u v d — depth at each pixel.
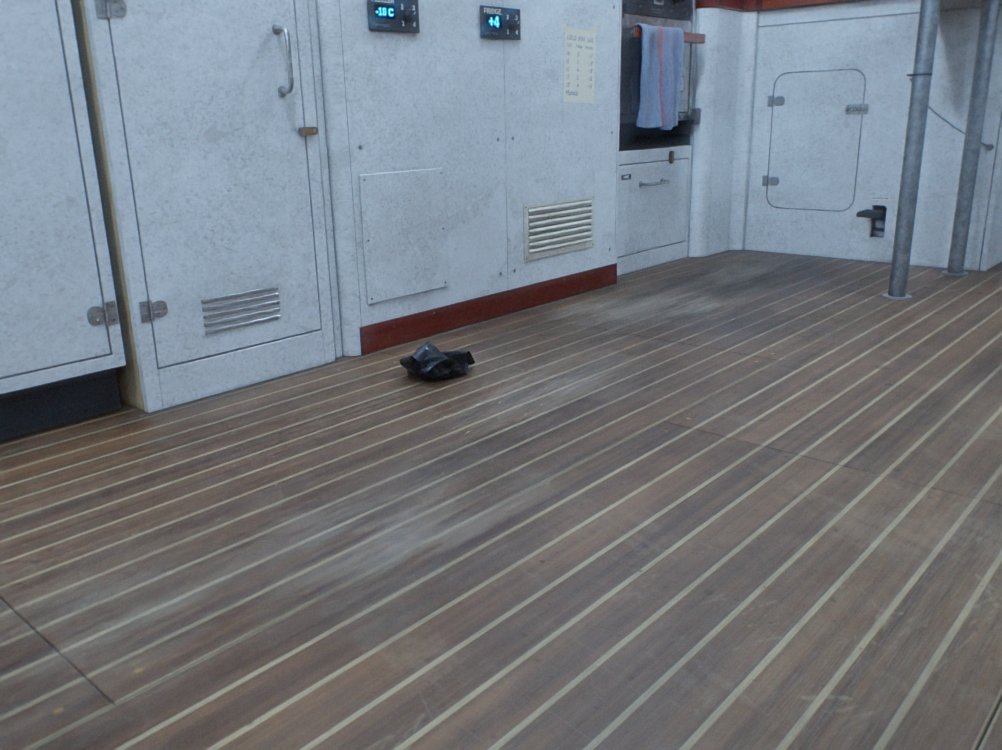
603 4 2.491
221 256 1.725
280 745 0.778
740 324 2.240
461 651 0.907
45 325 1.514
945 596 0.988
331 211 1.933
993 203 2.794
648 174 2.965
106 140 1.526
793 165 3.203
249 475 1.367
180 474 1.377
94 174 1.531
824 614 0.958
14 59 1.405
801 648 0.899
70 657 0.913
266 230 1.792
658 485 1.295
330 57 1.837
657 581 1.032
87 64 1.508
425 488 1.304
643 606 0.981
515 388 1.765
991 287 2.610
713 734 0.779
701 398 1.677
